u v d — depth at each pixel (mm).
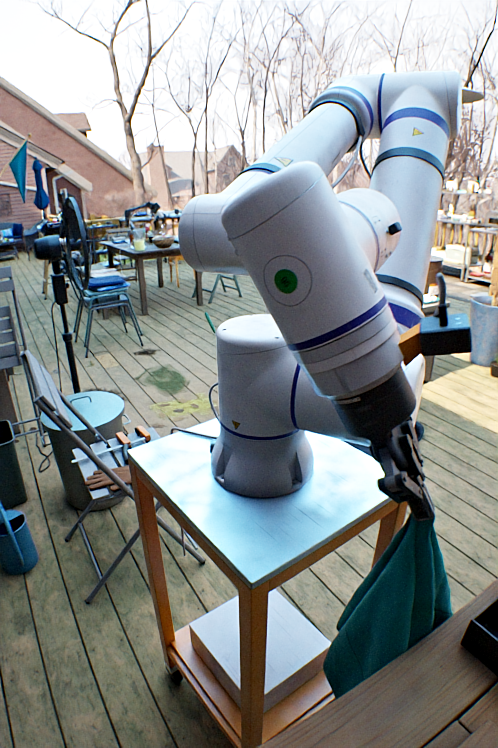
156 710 1186
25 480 2261
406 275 663
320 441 934
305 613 1495
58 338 4453
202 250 526
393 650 477
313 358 380
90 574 1684
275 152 597
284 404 686
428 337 356
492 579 1548
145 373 3527
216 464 811
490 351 3341
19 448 2552
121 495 1471
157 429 2718
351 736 388
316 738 390
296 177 332
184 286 6459
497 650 418
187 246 534
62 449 1884
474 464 2240
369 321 360
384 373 369
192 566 1720
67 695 1221
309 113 774
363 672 531
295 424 706
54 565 1725
